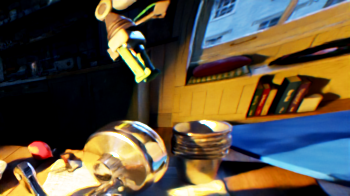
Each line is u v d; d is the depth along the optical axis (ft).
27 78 8.984
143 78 1.774
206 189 1.606
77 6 8.713
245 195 1.525
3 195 2.116
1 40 11.408
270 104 7.740
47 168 2.396
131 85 6.777
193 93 7.688
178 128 1.698
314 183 1.581
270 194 1.520
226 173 1.728
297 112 7.122
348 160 1.572
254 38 7.624
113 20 1.911
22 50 10.965
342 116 1.981
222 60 7.312
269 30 7.569
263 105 7.235
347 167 1.524
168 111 8.348
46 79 8.365
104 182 1.507
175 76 7.741
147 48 7.877
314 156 1.624
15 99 11.137
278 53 7.557
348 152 1.632
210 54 8.082
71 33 9.253
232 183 1.630
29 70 9.255
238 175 1.693
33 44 10.488
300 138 1.805
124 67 6.655
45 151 2.493
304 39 7.373
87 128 8.265
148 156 1.341
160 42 7.544
